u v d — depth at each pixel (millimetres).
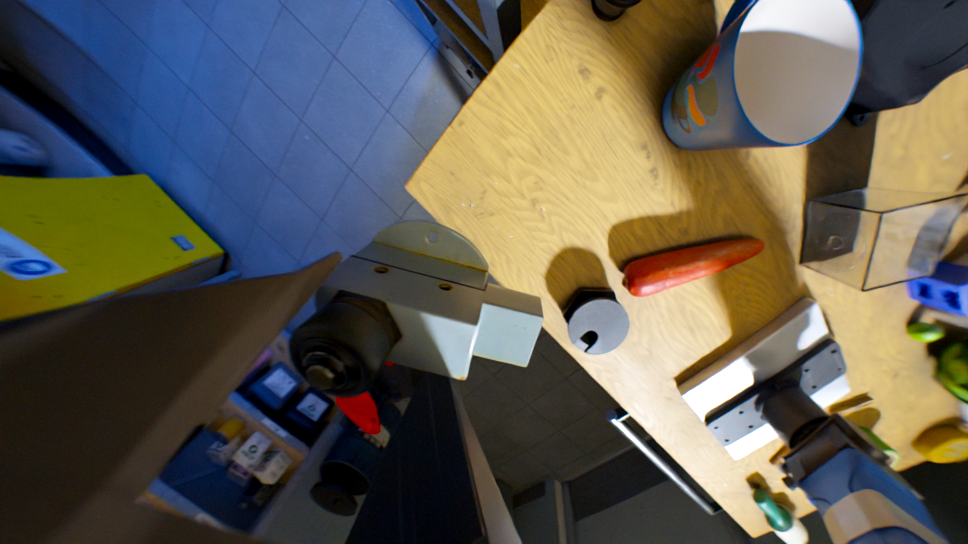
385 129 1053
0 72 993
